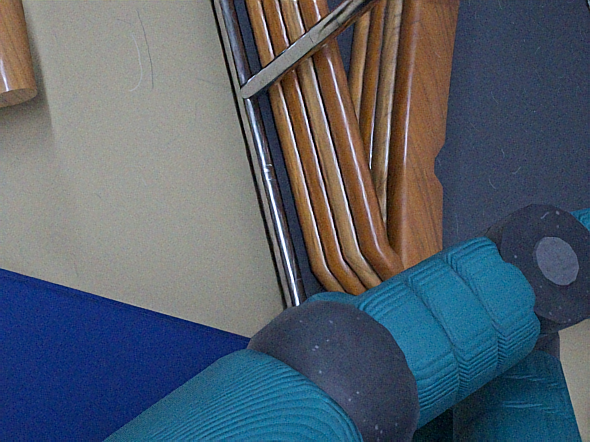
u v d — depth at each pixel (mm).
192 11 337
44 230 276
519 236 110
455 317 101
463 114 393
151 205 301
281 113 320
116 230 290
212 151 322
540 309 107
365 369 93
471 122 395
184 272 300
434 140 311
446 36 331
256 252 320
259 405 86
